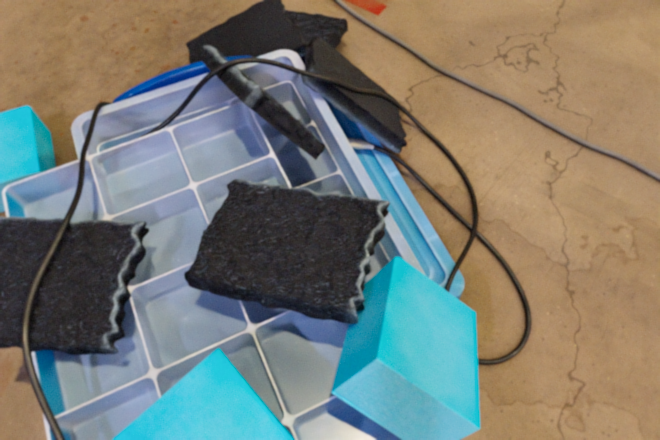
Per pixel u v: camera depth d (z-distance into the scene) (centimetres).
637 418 44.8
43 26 71.1
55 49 68.9
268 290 34.5
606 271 51.6
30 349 34.3
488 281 51.3
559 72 64.8
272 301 34.7
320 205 39.0
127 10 72.4
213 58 48.0
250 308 40.7
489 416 45.2
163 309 40.7
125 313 37.2
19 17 72.1
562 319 49.3
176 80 52.9
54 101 64.3
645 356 47.4
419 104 62.8
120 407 37.1
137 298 39.2
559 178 57.1
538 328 48.9
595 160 58.2
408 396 29.3
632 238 53.3
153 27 70.6
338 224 37.1
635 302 50.0
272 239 37.4
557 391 46.1
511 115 61.6
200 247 37.7
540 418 45.0
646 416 44.9
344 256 35.5
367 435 35.9
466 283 51.3
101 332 35.1
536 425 44.7
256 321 40.0
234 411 29.4
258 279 35.2
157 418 29.4
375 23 70.0
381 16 70.6
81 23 71.3
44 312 35.9
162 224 44.5
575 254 52.6
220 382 30.3
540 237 53.6
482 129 60.7
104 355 39.0
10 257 37.9
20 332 35.3
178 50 68.3
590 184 56.6
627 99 62.4
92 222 39.2
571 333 48.6
